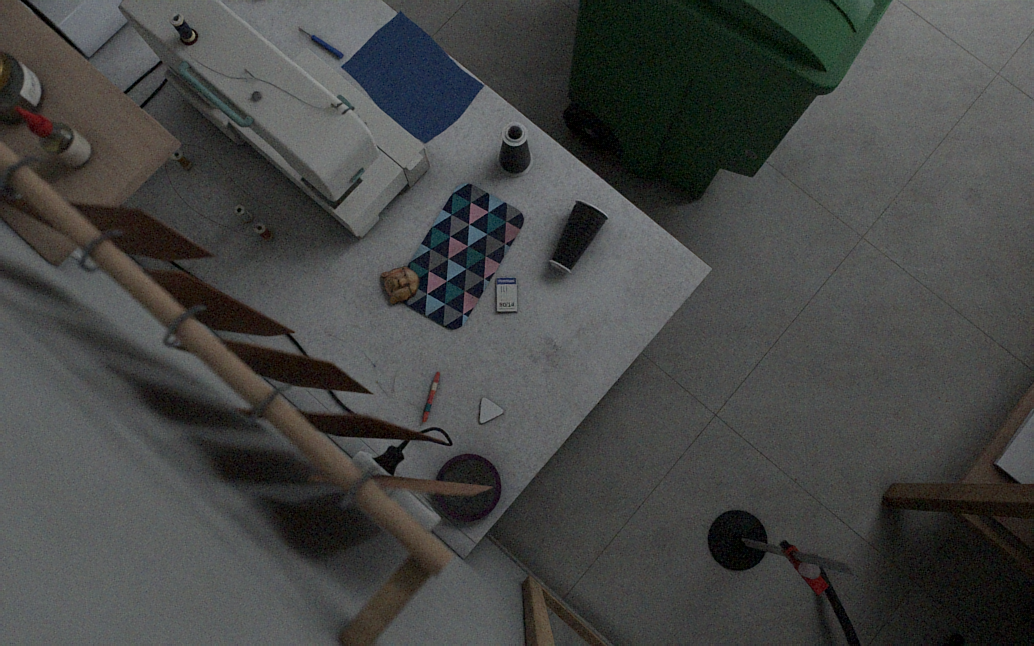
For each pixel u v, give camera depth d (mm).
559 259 1291
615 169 2142
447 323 1307
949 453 2005
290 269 1327
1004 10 2230
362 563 715
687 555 1958
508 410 1284
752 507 1979
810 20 1339
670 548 1961
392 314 1313
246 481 653
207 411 767
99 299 833
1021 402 1761
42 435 418
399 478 840
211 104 1269
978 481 1727
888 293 2080
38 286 683
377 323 1310
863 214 2120
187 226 1340
